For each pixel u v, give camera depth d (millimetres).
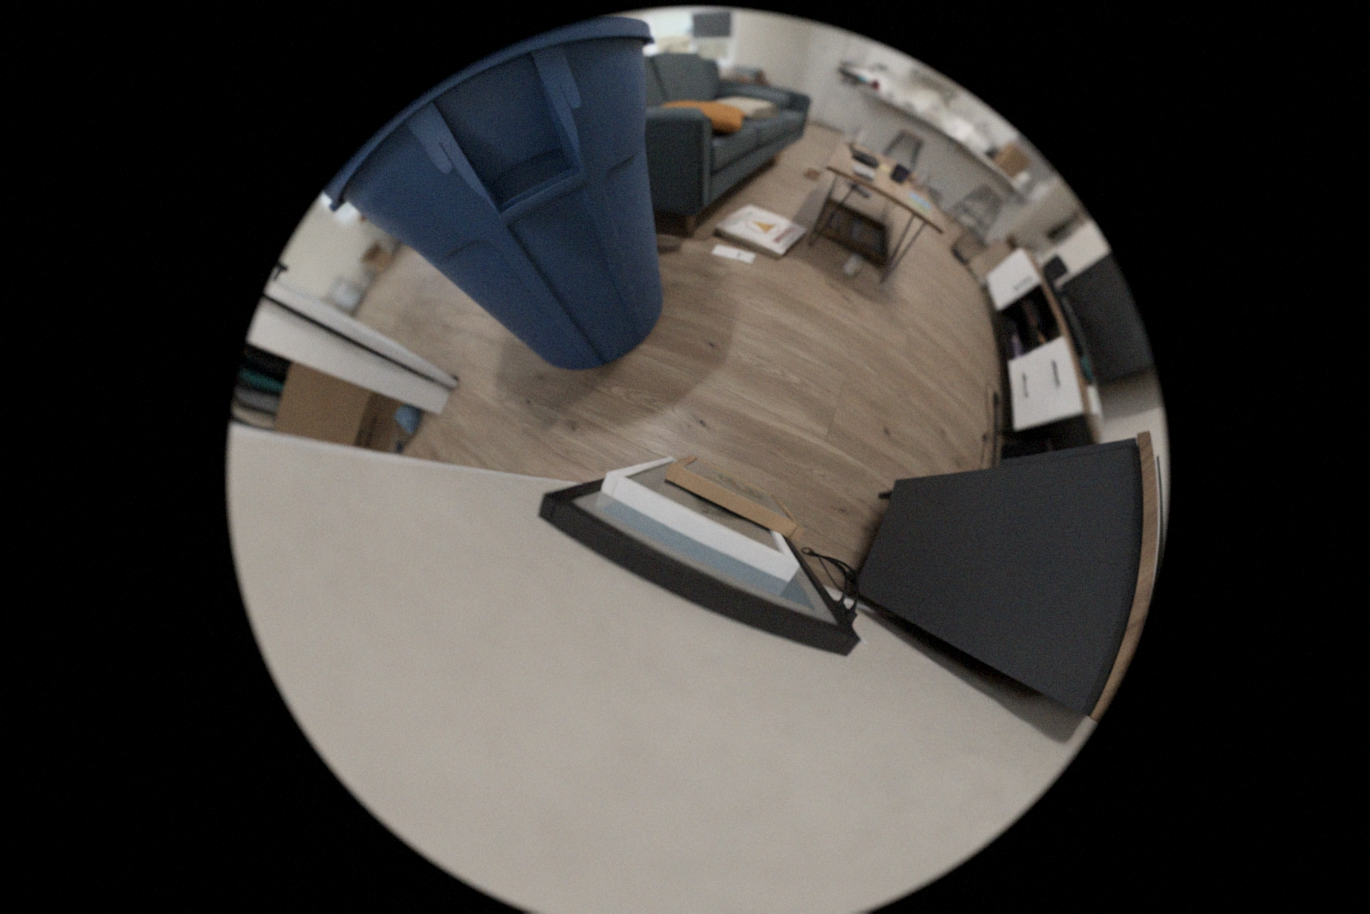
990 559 253
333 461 60
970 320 842
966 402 783
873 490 746
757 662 164
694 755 65
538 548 180
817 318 811
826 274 839
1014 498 239
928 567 398
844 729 96
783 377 784
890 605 452
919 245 906
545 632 101
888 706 126
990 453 759
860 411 773
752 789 51
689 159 430
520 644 83
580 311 503
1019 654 120
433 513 120
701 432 766
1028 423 552
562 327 516
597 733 60
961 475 394
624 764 51
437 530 110
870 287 837
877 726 99
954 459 756
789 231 814
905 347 805
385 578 53
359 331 266
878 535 625
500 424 774
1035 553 166
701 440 763
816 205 913
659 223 875
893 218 935
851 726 99
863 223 900
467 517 148
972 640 214
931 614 330
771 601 240
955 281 879
